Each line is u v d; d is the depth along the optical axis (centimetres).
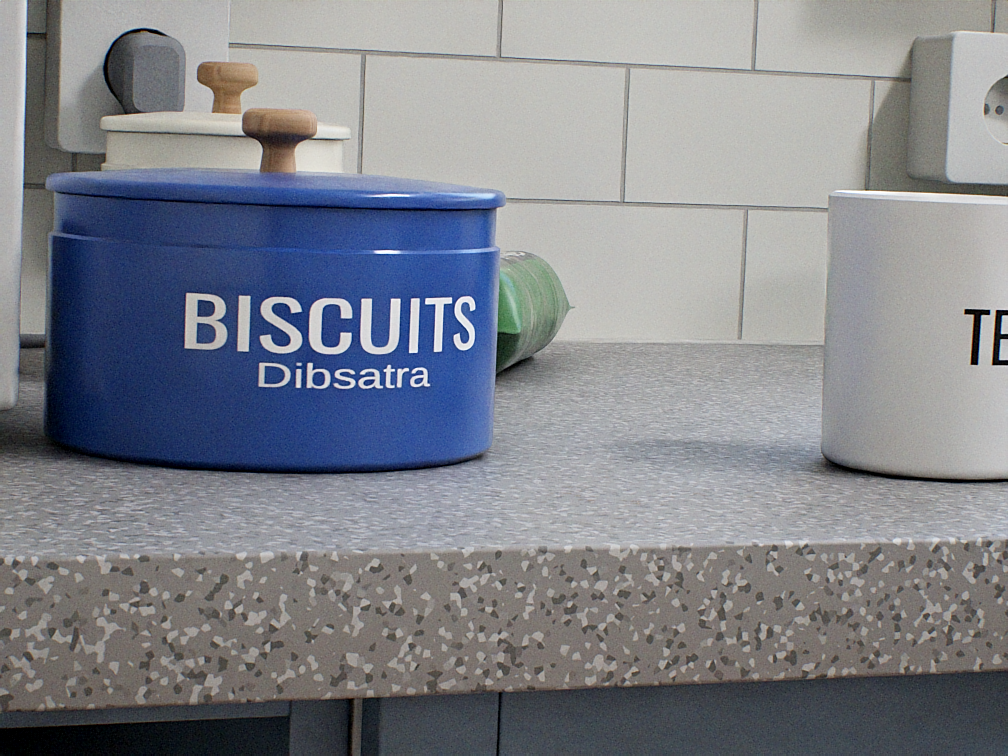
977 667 71.9
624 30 133.9
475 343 82.7
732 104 136.5
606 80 133.8
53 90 121.4
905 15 139.5
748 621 69.2
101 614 62.9
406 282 79.6
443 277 80.7
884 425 83.4
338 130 103.0
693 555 68.4
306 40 127.9
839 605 70.1
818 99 138.3
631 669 68.1
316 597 64.8
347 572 65.0
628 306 135.7
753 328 138.4
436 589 65.9
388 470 80.2
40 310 124.7
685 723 73.4
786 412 102.8
